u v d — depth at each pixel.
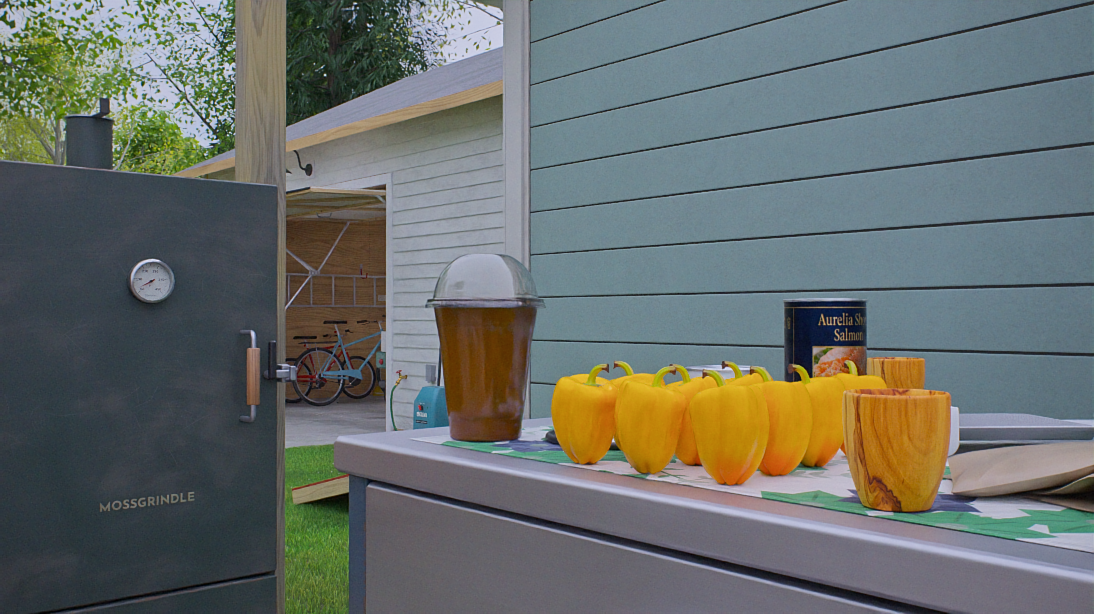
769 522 0.510
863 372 1.018
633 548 0.592
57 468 1.547
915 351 2.479
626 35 3.240
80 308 1.571
